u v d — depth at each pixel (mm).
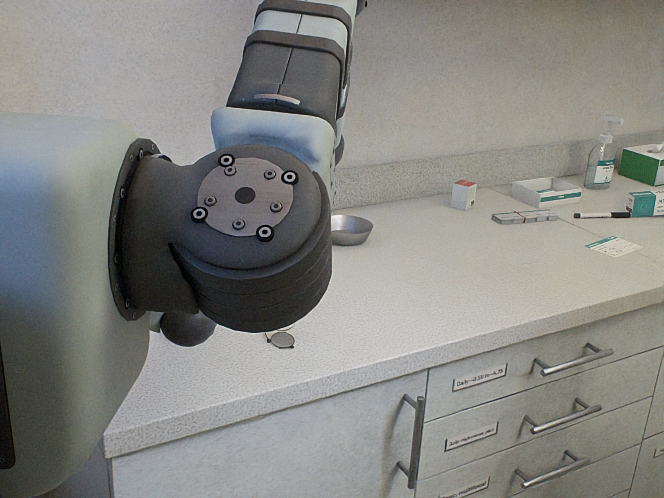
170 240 467
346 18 603
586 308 1330
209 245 460
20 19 1275
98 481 1070
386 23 1631
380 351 1147
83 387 455
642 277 1452
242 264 456
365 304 1289
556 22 1872
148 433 963
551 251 1551
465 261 1481
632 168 2048
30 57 1303
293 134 506
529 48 1857
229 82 1500
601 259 1524
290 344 1153
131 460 991
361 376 1115
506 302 1323
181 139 1491
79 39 1333
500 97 1866
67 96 1356
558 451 1482
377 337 1186
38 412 455
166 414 974
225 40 1466
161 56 1415
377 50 1644
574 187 1857
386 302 1300
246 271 460
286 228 463
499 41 1803
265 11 598
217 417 1009
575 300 1344
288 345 1150
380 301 1302
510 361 1311
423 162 1794
